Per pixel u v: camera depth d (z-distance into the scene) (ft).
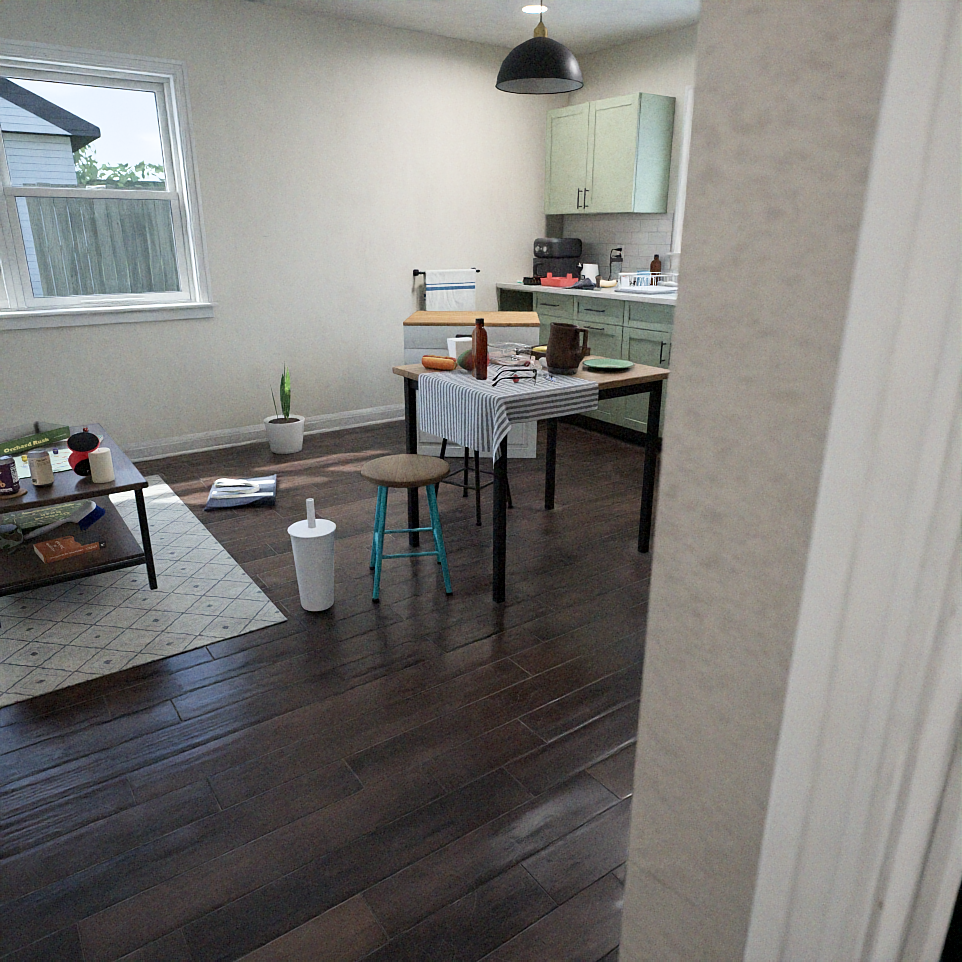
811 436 1.321
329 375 15.593
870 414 1.176
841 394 1.207
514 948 4.415
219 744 6.166
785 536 1.403
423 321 13.346
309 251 14.640
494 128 16.338
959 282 1.044
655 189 15.163
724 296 1.417
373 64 14.403
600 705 6.683
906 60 1.040
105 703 6.699
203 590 8.772
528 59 7.749
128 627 7.950
